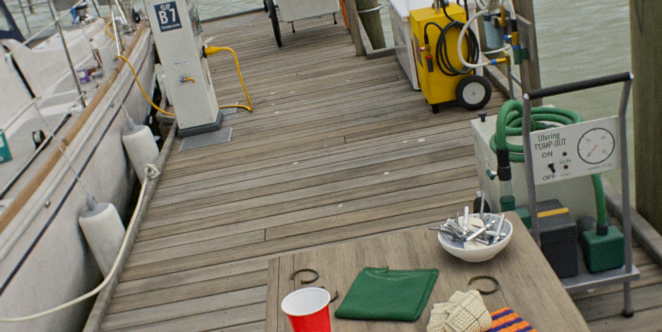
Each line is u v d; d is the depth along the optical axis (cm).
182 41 549.2
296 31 847.9
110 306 358.5
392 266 174.2
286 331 158.2
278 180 461.8
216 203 447.8
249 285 352.3
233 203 443.0
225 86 689.5
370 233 376.8
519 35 392.4
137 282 375.8
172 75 558.0
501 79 537.7
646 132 316.2
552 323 143.3
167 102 671.0
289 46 786.3
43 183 380.8
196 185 480.2
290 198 434.1
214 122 573.2
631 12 305.5
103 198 476.6
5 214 334.6
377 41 919.4
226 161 509.7
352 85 615.3
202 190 470.4
